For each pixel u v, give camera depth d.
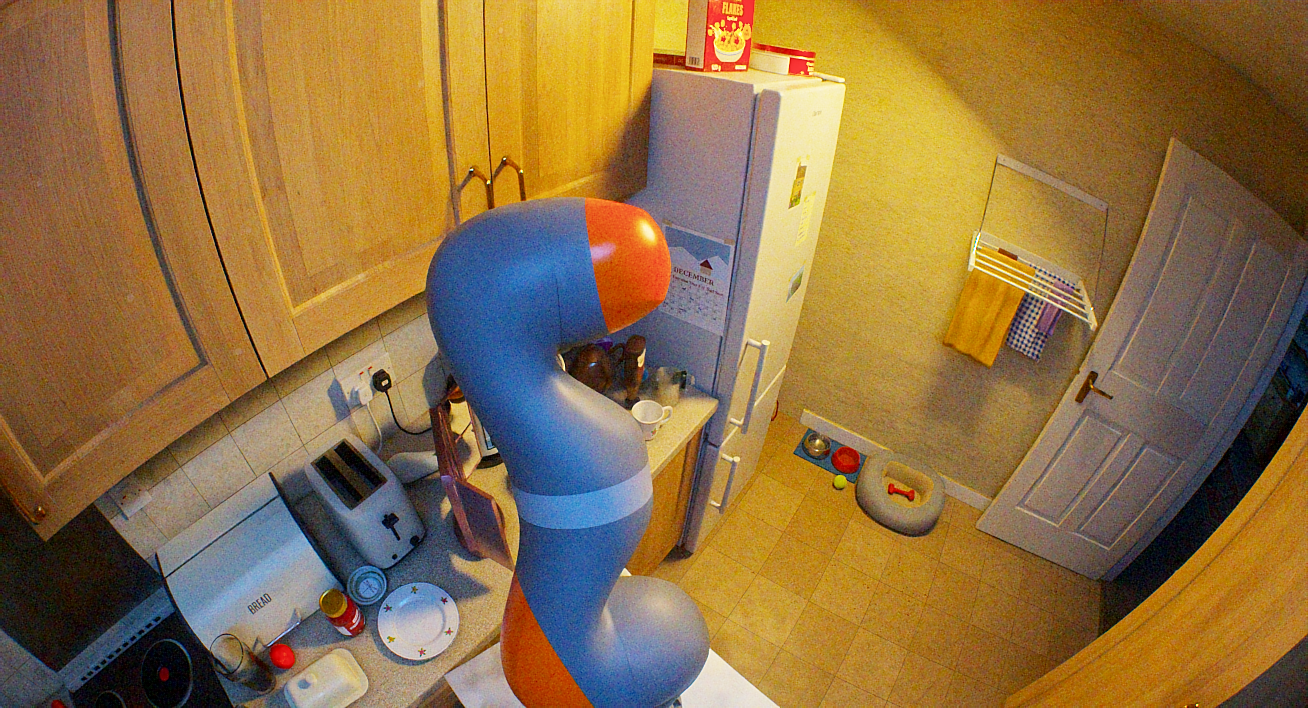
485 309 0.390
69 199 0.278
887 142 1.728
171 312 0.456
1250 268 0.752
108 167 0.314
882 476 2.170
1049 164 1.336
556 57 0.834
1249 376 0.846
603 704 0.431
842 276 2.135
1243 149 0.674
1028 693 1.081
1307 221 0.482
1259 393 0.830
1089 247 1.348
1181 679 0.414
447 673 0.757
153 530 0.693
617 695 0.432
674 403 1.428
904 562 1.929
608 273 0.404
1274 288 0.672
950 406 2.047
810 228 1.482
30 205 0.229
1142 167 1.064
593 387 1.386
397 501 0.915
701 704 0.743
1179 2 0.506
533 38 0.774
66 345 0.319
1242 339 0.849
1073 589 1.646
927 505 2.007
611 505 0.426
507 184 0.879
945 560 1.913
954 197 1.654
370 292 0.728
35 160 0.217
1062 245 1.427
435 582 0.943
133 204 0.364
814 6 1.615
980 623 1.624
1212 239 0.859
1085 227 1.331
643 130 1.138
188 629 0.595
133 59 0.285
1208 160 0.768
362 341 1.091
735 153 1.078
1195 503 1.849
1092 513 1.580
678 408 1.412
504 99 0.787
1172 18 0.636
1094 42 0.990
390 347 1.170
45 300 0.279
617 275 0.408
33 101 0.184
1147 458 1.310
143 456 0.451
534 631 0.432
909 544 2.005
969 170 1.565
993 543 1.953
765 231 1.152
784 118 0.998
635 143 1.135
